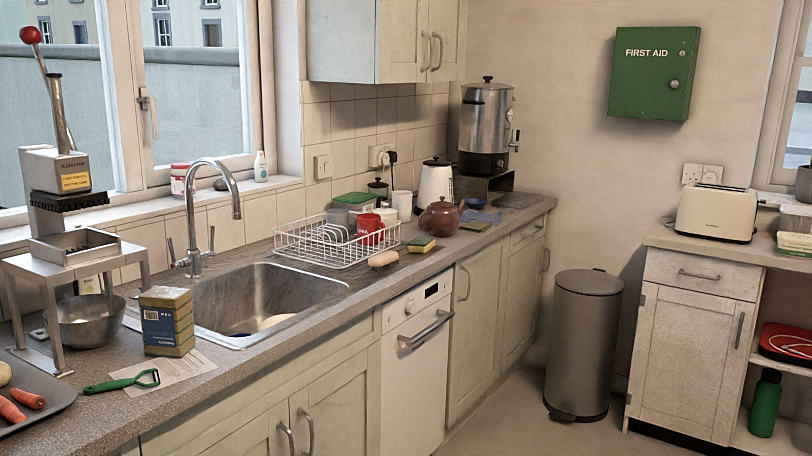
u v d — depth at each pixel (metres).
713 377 2.355
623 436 2.608
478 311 2.445
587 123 2.748
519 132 2.722
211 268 1.840
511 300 2.721
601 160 2.751
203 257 1.774
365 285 1.731
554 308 2.692
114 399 1.145
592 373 2.635
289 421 1.527
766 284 2.494
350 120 2.448
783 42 2.455
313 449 1.557
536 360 3.155
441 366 2.238
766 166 2.582
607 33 2.618
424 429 2.206
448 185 2.478
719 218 2.282
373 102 2.559
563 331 2.642
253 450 1.440
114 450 1.108
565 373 2.673
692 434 2.443
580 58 2.702
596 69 2.676
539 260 2.956
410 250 2.048
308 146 2.262
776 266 2.133
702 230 2.322
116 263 1.296
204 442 1.292
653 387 2.491
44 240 1.300
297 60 2.157
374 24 2.000
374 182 2.525
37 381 1.172
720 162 2.493
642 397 2.523
